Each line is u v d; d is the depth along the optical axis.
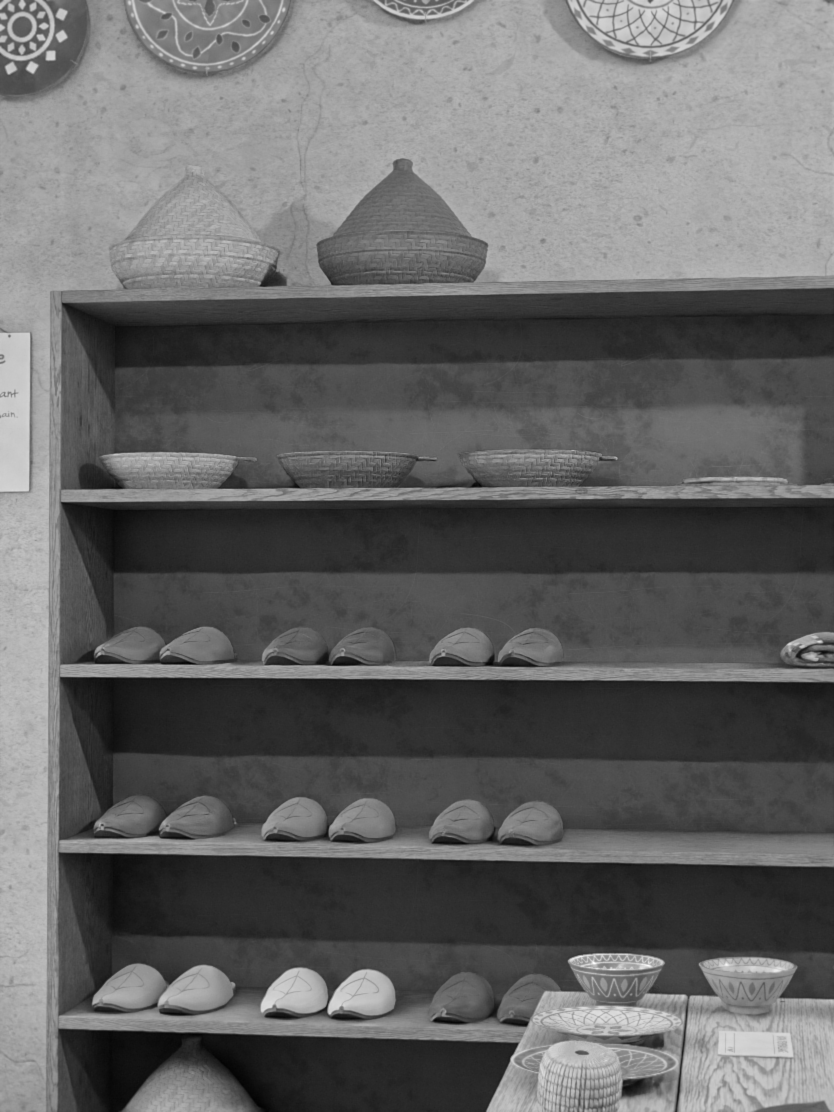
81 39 3.742
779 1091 1.776
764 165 3.600
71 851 3.427
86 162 3.768
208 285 3.469
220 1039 3.694
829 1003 2.163
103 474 3.676
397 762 3.659
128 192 3.756
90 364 3.602
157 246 3.442
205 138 3.738
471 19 3.676
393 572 3.667
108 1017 3.416
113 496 3.429
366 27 3.702
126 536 3.735
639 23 3.616
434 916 3.645
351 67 3.704
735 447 3.589
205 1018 3.409
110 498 3.430
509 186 3.661
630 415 3.615
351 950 3.664
